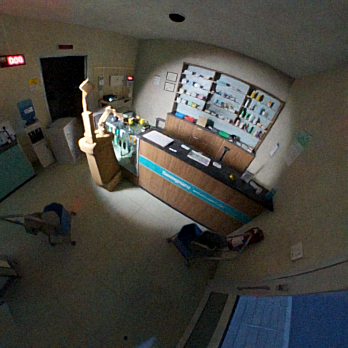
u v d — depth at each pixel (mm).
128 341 546
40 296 535
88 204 1630
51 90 3615
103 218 1560
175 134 3021
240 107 2115
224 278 1024
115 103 3056
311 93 836
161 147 1245
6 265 424
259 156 2122
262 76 1683
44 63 2738
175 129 2940
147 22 1148
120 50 2048
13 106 884
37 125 1294
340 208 318
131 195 1969
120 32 1608
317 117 709
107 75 2265
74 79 4224
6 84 630
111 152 1638
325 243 322
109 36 1566
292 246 538
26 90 960
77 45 1220
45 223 731
